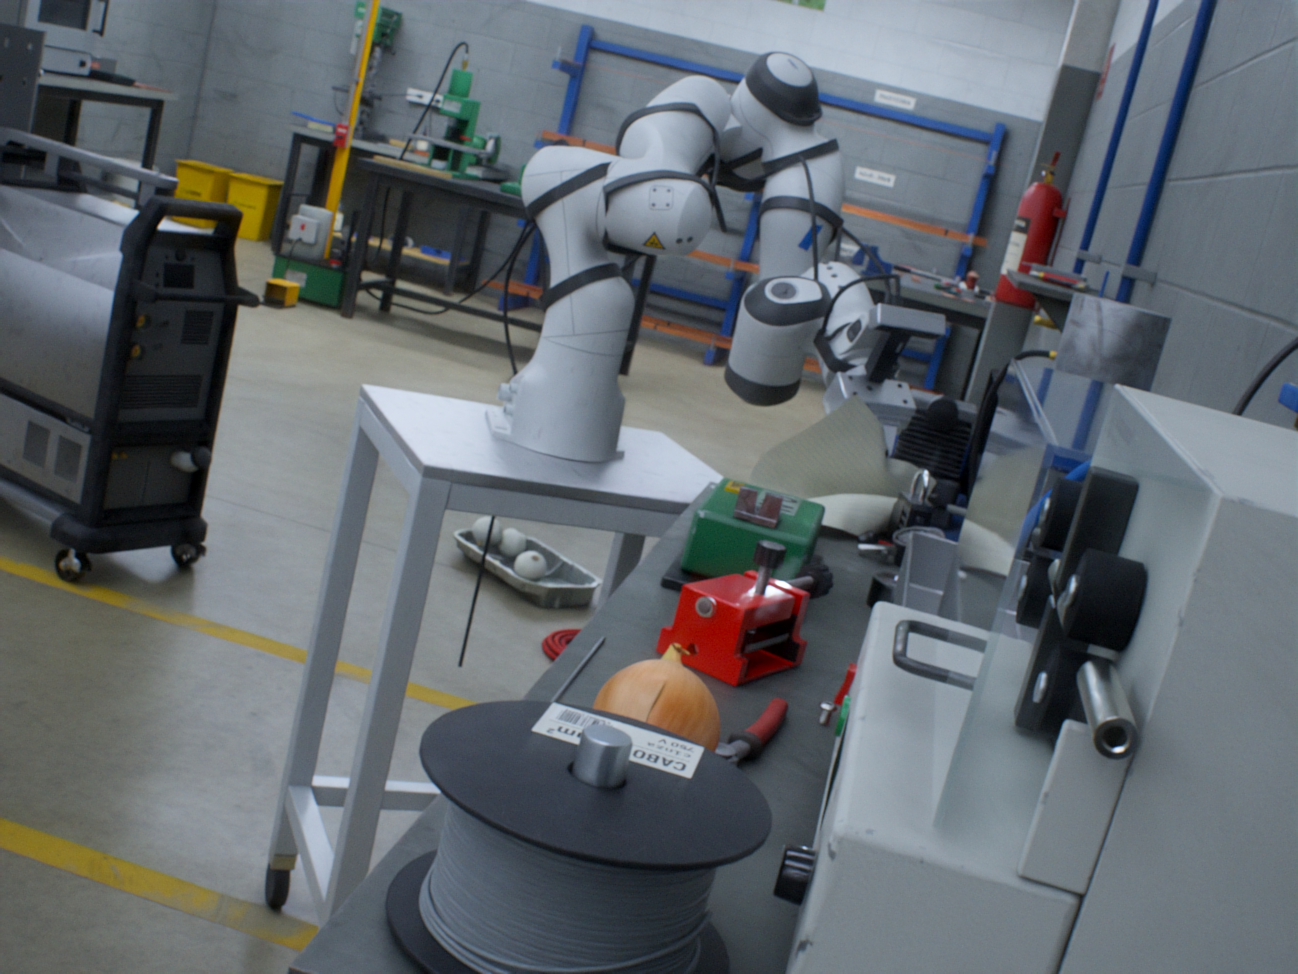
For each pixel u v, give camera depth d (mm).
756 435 7331
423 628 3671
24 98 3733
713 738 933
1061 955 655
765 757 1048
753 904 835
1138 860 640
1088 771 637
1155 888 640
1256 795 626
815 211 1973
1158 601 670
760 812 734
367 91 9868
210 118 10250
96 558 3599
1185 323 2563
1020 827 706
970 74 9282
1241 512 608
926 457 3625
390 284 8300
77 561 3373
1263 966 637
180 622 3339
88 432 3393
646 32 9610
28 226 3469
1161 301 2885
